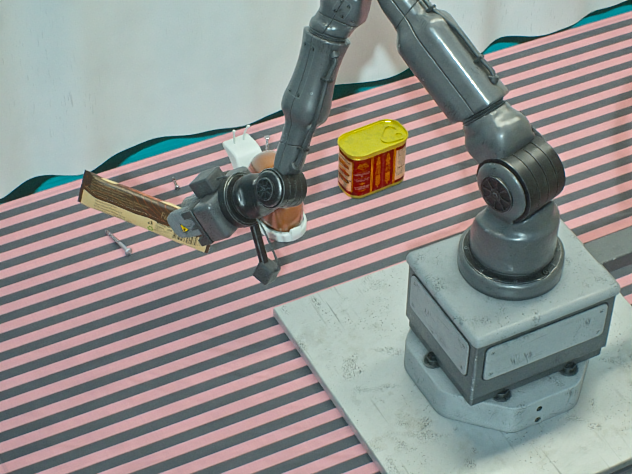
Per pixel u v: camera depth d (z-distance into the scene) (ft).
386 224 7.499
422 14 5.988
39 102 7.460
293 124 6.303
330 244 7.397
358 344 6.864
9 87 7.308
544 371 6.485
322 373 6.740
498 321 6.169
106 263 7.294
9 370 6.804
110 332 6.976
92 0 7.185
